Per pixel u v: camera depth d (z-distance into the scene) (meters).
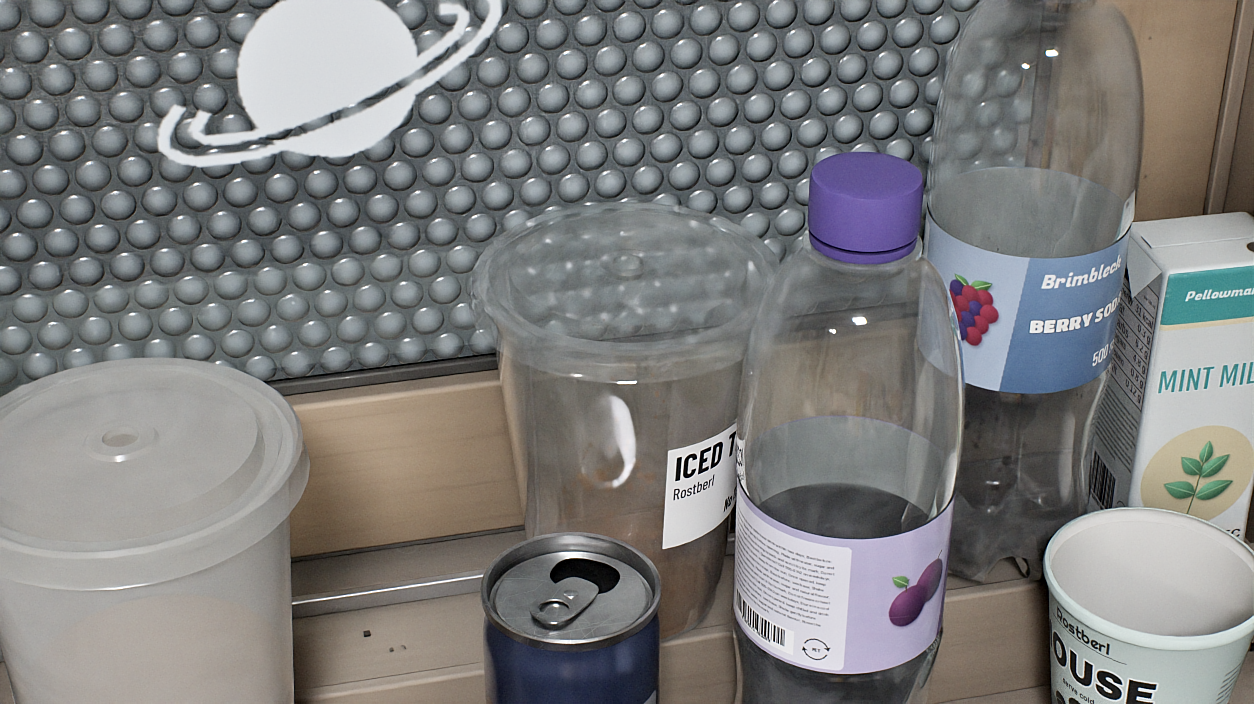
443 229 0.657
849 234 0.542
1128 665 0.631
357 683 0.647
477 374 0.686
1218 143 0.698
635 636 0.585
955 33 0.766
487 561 0.714
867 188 0.541
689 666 0.671
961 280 0.635
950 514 0.589
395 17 0.617
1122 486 0.701
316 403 0.671
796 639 0.595
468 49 0.627
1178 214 0.715
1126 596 0.691
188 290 0.646
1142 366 0.674
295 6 0.607
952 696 0.707
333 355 0.671
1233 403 0.681
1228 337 0.666
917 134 0.803
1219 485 0.698
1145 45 0.677
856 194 0.538
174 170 0.625
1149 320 0.666
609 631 0.583
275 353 0.766
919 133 0.797
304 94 0.622
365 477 0.689
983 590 0.688
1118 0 0.665
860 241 0.542
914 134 0.803
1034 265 0.621
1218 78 0.690
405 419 0.681
